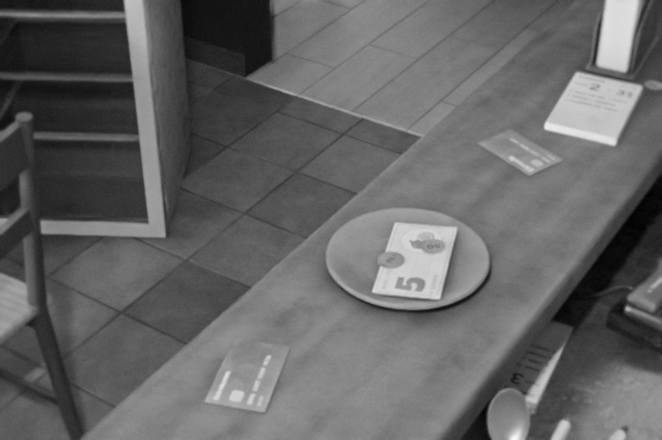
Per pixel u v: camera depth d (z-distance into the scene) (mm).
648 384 1246
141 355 2609
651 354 1286
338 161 3292
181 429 944
